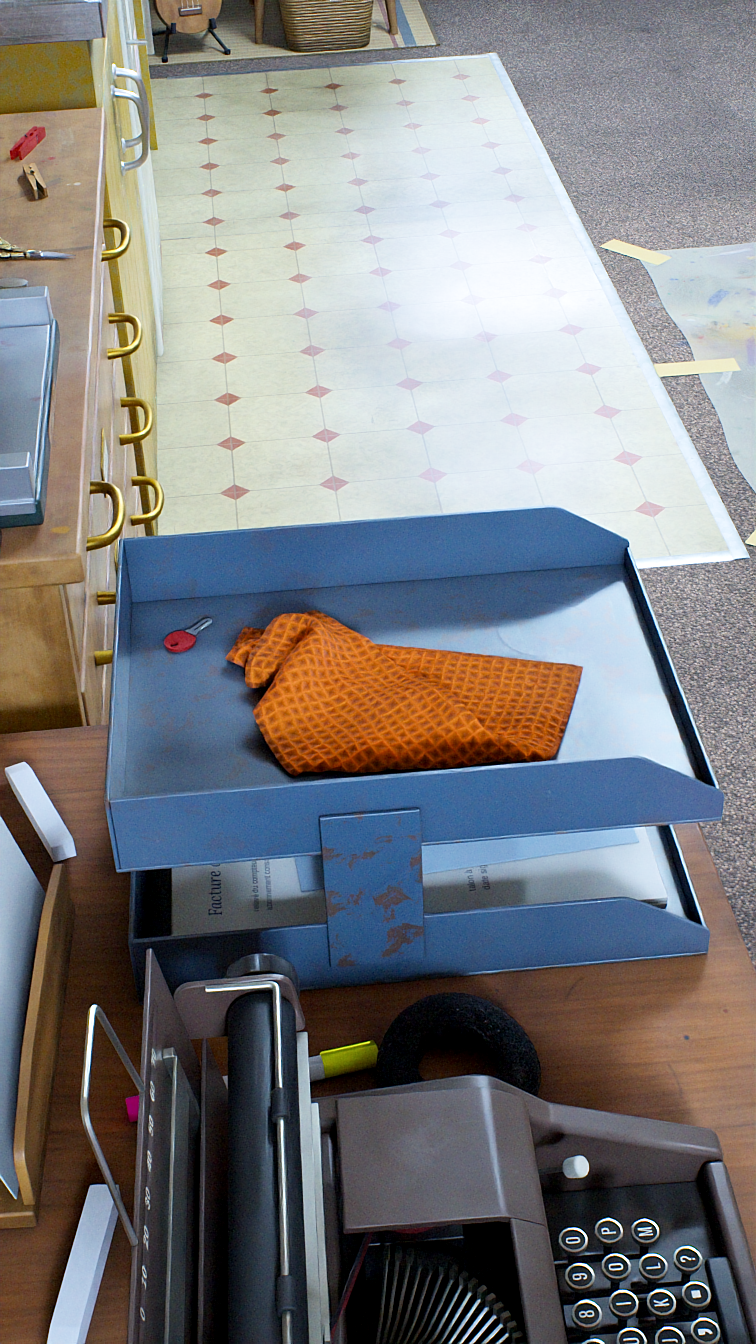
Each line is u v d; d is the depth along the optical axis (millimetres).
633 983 1030
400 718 1035
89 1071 707
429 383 3219
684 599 2639
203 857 966
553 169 4025
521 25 4884
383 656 1095
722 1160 899
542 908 1011
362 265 3645
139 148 3082
